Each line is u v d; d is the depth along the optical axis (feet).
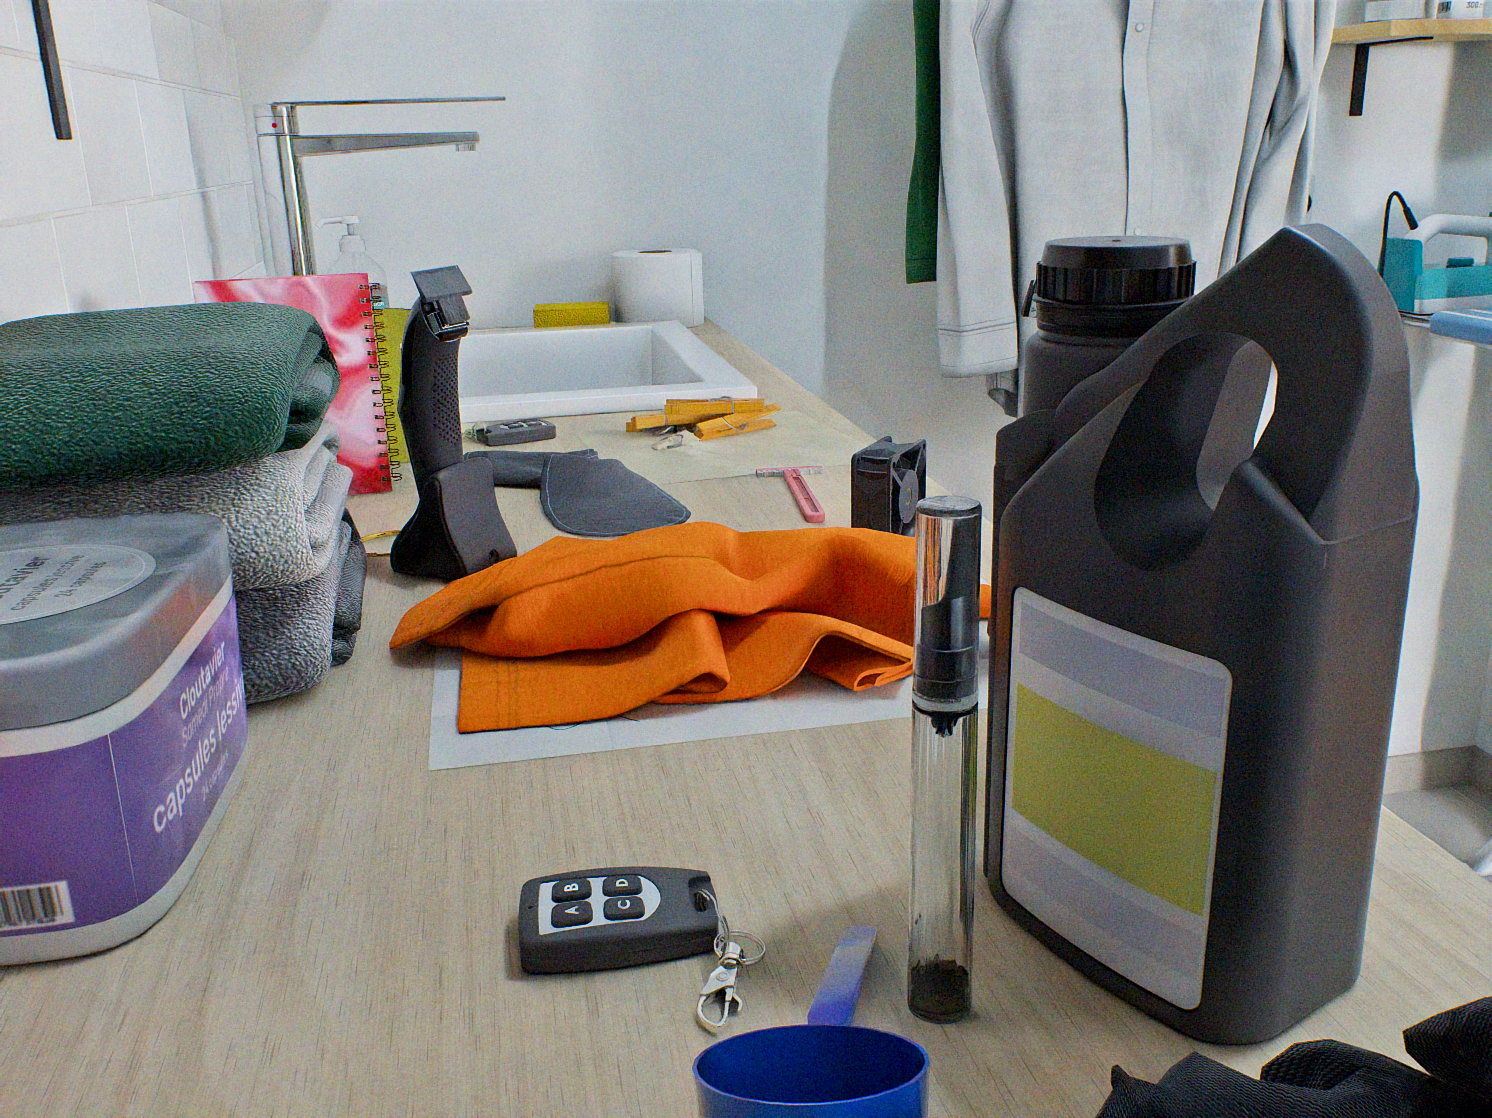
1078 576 1.174
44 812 1.273
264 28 5.367
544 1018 1.231
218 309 2.218
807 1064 1.023
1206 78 5.253
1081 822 1.230
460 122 5.616
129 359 1.884
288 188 4.292
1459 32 5.791
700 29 5.691
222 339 2.040
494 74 5.585
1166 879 1.156
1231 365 1.141
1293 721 1.066
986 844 1.417
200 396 1.815
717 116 5.812
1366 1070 0.947
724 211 5.940
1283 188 5.386
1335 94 6.334
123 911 1.345
